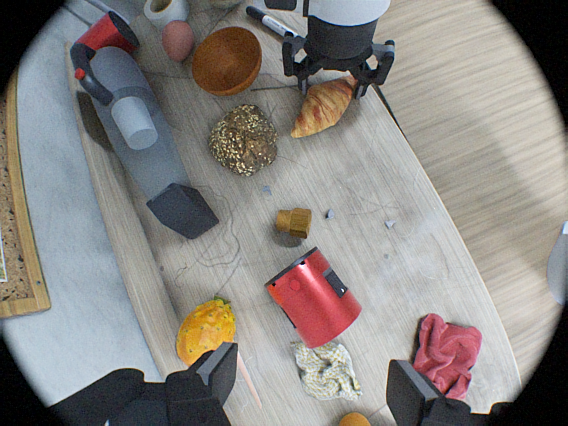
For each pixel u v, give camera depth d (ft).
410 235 1.201
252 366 1.329
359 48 0.865
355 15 0.690
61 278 0.988
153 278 1.431
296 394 1.265
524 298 1.347
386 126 1.262
